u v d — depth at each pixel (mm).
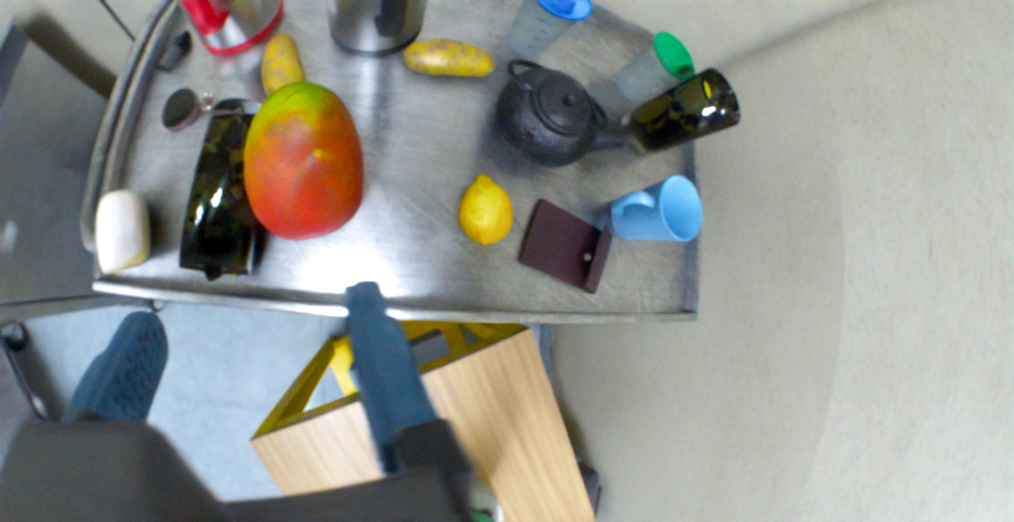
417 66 304
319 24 275
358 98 300
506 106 300
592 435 971
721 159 594
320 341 1042
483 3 349
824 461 332
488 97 354
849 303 344
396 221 320
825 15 292
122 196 162
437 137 334
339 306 281
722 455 536
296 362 1006
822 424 356
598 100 411
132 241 171
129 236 168
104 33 190
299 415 390
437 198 335
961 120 124
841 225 359
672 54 337
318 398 1032
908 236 246
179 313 820
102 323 637
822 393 369
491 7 353
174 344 805
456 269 343
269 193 185
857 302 330
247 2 185
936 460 144
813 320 405
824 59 333
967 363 135
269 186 182
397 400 53
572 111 299
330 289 296
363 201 307
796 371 424
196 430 819
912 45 163
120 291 181
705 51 523
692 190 346
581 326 1085
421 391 57
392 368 60
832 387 353
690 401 643
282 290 277
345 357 943
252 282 265
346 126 200
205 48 220
